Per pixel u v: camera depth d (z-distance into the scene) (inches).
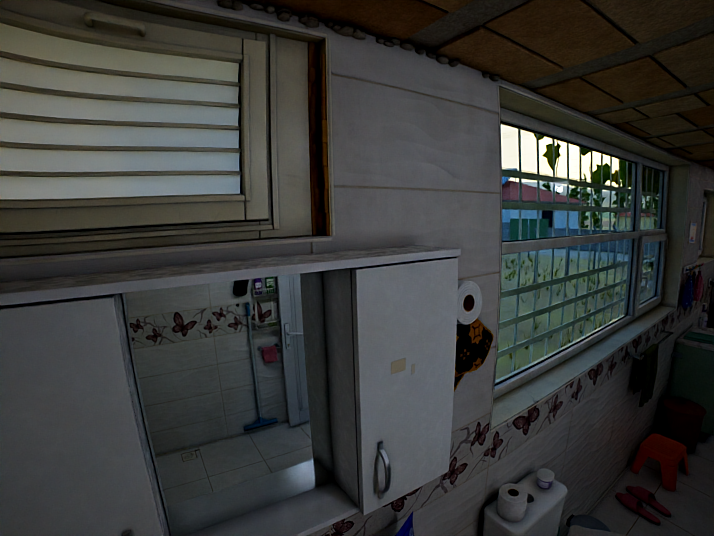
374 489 29.65
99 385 17.75
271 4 25.58
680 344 105.51
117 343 18.16
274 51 27.86
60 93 20.22
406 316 29.28
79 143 21.53
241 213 27.54
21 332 15.59
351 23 29.27
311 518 28.53
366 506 29.39
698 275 109.70
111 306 17.85
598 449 76.38
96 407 17.72
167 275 19.94
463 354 41.12
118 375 18.29
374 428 28.80
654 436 94.10
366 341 27.39
